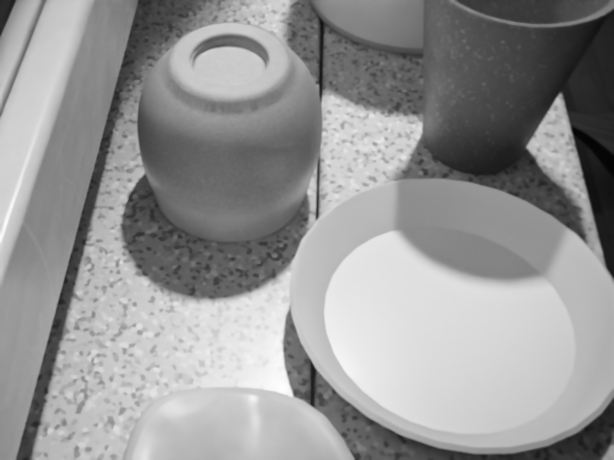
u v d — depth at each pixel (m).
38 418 0.349
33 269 0.293
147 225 0.416
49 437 0.344
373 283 0.381
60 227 0.326
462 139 0.411
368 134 0.453
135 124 0.464
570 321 0.364
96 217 0.421
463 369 0.351
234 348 0.368
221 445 0.266
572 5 0.397
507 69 0.366
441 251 0.392
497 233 0.393
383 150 0.445
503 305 0.371
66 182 0.330
